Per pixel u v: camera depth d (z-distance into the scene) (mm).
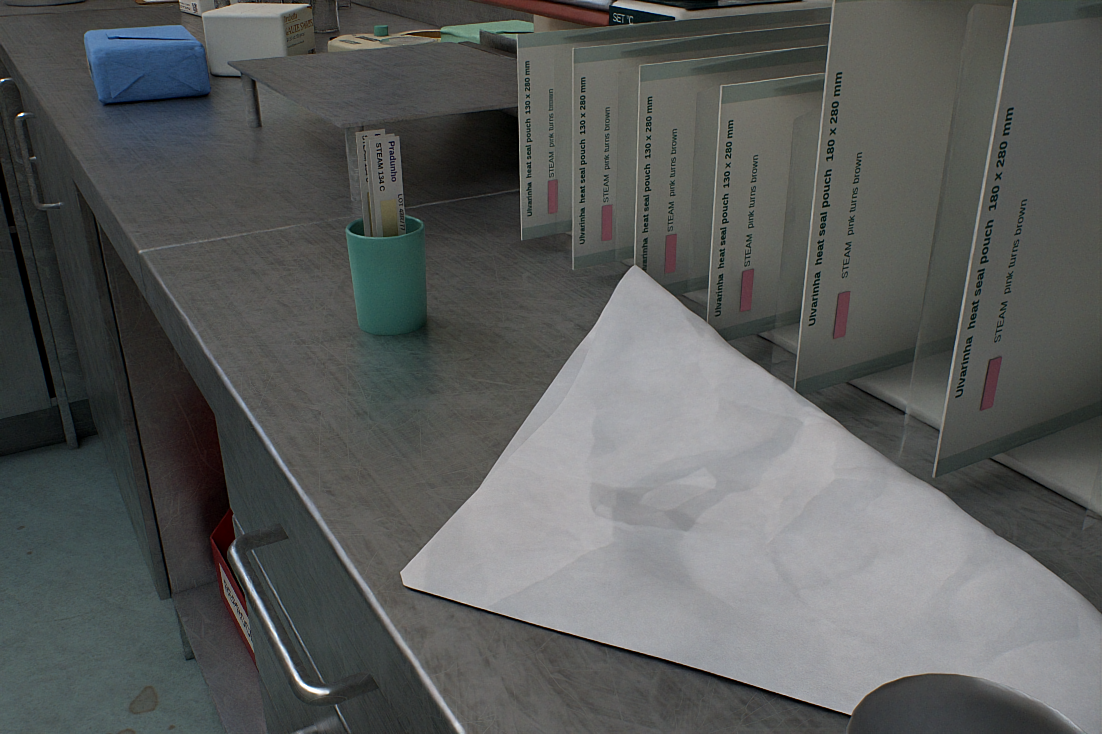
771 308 545
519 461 436
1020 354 414
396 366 528
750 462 417
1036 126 367
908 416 476
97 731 1523
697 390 465
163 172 876
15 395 2152
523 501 408
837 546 366
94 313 1486
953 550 346
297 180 849
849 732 256
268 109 1105
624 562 368
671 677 323
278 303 607
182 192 820
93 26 1721
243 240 712
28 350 2131
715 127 566
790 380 510
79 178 940
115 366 1441
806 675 317
